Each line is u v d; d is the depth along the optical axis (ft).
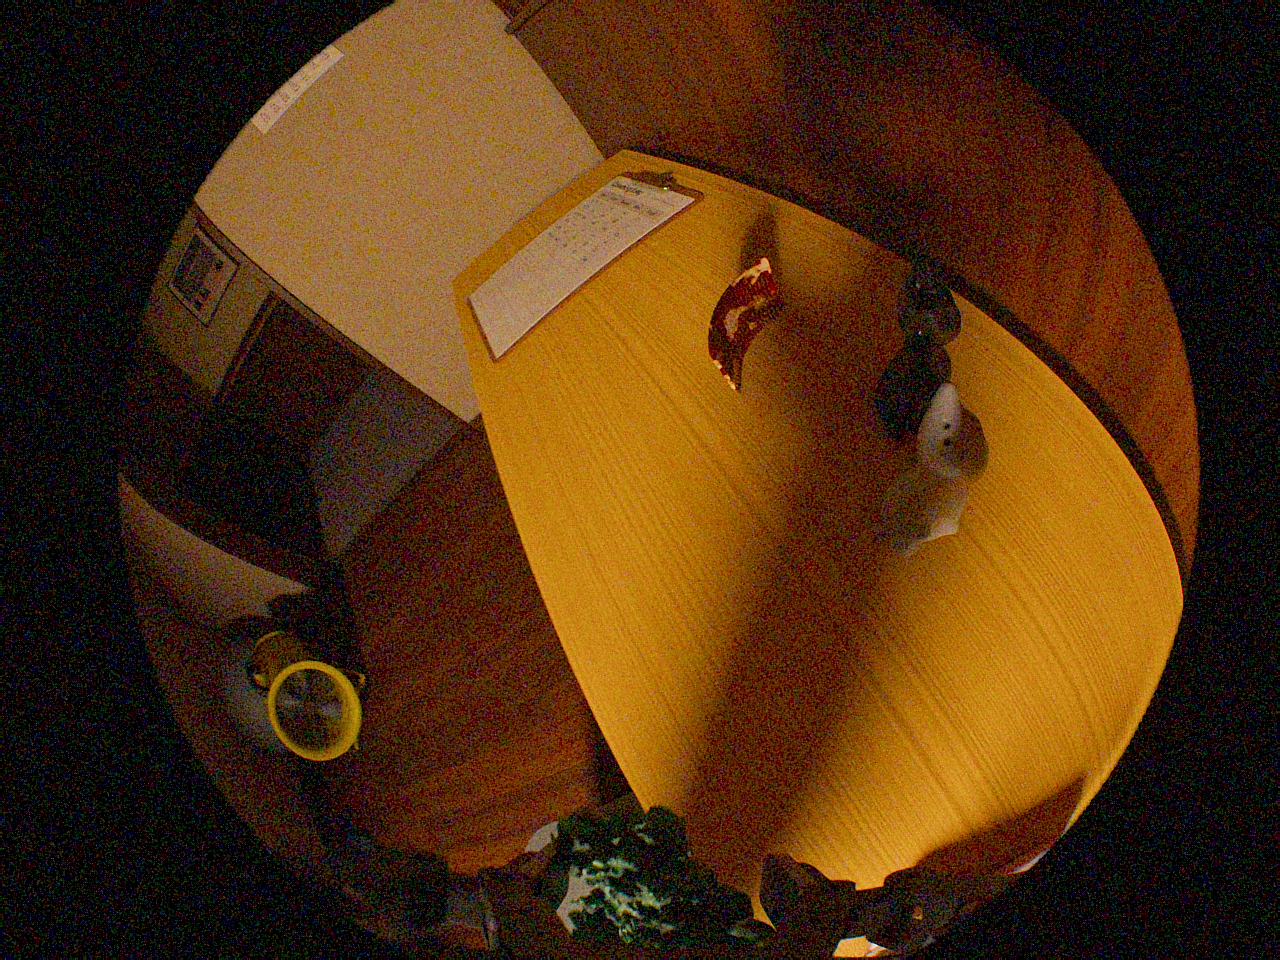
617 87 1.673
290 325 5.398
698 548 0.881
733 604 0.802
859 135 0.846
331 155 1.742
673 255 1.329
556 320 1.445
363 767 3.312
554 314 1.469
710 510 0.905
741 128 1.281
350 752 3.489
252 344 4.894
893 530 0.670
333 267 2.437
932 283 0.500
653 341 1.186
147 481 1.943
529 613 3.217
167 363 3.453
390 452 5.295
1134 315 0.365
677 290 1.240
